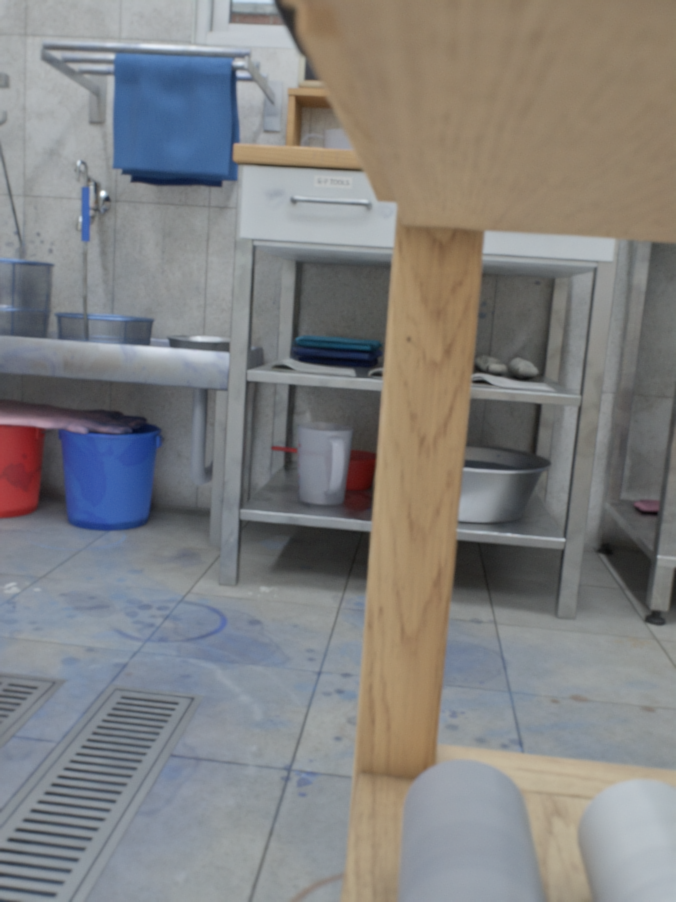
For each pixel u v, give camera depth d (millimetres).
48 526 2096
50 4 2192
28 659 1347
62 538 2005
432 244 574
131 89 1984
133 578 1762
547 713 1286
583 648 1552
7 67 2228
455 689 1346
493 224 524
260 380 1684
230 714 1215
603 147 270
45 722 1157
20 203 2281
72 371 1976
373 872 524
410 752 633
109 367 1966
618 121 234
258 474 2331
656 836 454
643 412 2202
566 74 193
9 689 1244
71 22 2194
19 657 1352
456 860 423
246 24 2225
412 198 428
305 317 2252
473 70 195
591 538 2267
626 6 149
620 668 1473
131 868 876
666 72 186
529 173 329
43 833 982
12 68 2227
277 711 1234
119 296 2294
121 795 1002
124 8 2175
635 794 494
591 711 1302
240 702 1253
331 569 1912
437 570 609
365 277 2220
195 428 2043
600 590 1895
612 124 238
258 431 2313
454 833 445
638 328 2094
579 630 1641
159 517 2253
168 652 1411
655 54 174
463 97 220
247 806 998
